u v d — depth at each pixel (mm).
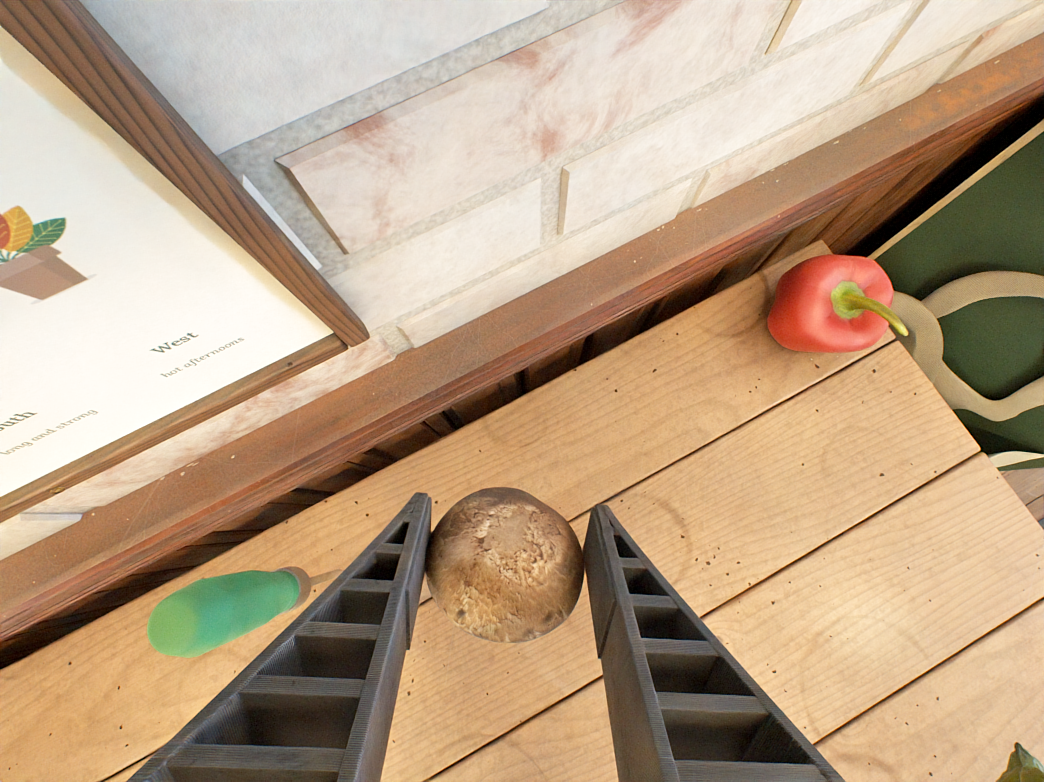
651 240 339
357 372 313
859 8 229
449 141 179
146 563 379
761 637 373
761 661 369
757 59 231
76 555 301
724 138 276
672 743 105
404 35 136
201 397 237
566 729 361
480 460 408
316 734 101
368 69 139
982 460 400
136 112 109
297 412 316
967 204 538
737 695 103
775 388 417
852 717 360
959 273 581
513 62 163
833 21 228
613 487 401
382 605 120
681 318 433
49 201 123
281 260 172
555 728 362
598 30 167
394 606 114
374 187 181
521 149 202
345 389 319
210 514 314
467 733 362
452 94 161
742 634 374
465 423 525
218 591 214
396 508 400
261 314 203
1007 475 1196
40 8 87
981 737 355
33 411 188
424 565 149
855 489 397
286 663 105
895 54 288
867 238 725
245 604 224
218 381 232
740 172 328
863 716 361
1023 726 357
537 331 329
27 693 374
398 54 139
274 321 212
